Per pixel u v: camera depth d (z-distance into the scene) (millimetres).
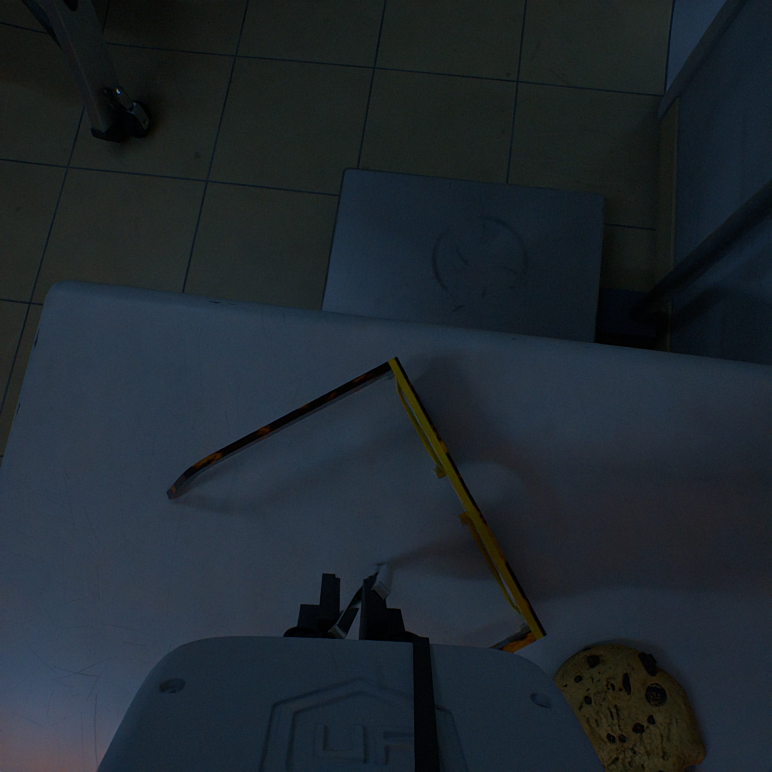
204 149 1303
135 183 1292
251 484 298
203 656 136
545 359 306
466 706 124
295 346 312
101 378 313
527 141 1277
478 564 286
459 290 1091
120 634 285
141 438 305
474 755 109
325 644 145
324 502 295
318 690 126
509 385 303
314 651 141
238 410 306
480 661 144
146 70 1352
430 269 1102
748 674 271
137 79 1348
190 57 1355
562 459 295
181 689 127
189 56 1355
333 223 1255
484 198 1128
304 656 139
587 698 259
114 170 1301
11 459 306
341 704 123
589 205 1116
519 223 1114
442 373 306
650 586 281
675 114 1191
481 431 299
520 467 295
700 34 1312
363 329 313
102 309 321
